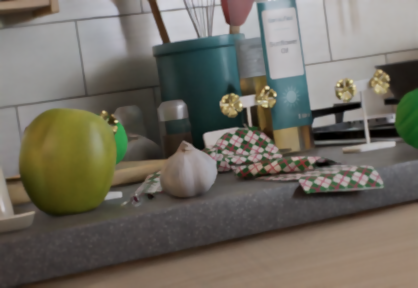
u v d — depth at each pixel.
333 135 1.591
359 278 1.190
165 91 1.628
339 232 1.180
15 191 1.324
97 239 1.024
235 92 1.613
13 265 0.988
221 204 1.082
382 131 1.502
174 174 1.115
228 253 1.121
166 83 1.623
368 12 1.913
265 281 1.139
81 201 1.110
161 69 1.629
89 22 1.685
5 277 0.985
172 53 1.605
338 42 1.884
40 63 1.649
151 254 1.048
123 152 1.410
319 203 1.132
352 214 1.188
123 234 1.035
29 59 1.642
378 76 1.413
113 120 1.251
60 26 1.665
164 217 1.054
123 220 1.036
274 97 1.472
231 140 1.448
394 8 1.937
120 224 1.034
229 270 1.121
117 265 1.067
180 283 1.096
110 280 1.064
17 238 0.992
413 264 1.222
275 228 1.108
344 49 1.889
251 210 1.096
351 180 1.137
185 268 1.099
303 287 1.159
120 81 1.705
